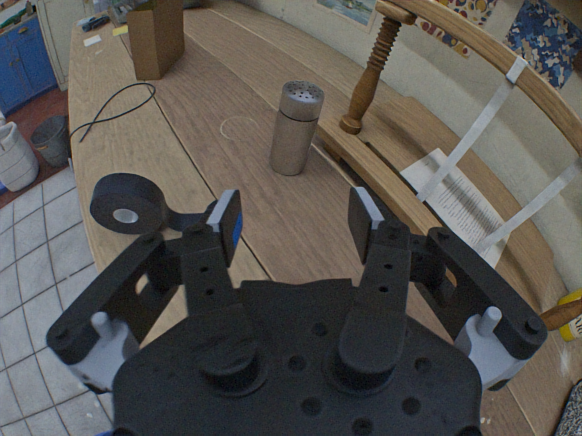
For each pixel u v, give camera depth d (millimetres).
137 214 251
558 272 366
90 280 1047
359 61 623
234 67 511
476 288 61
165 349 50
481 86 395
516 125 367
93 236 272
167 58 456
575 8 127
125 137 362
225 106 430
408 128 415
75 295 988
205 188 334
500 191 383
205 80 470
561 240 347
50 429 589
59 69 1602
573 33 162
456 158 260
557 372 238
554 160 317
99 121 366
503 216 348
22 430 506
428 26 415
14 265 955
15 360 703
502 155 423
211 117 409
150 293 91
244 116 421
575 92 220
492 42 151
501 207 359
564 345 269
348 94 515
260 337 54
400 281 59
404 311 51
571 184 296
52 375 749
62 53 1513
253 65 526
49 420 615
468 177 379
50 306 920
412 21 214
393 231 88
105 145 348
